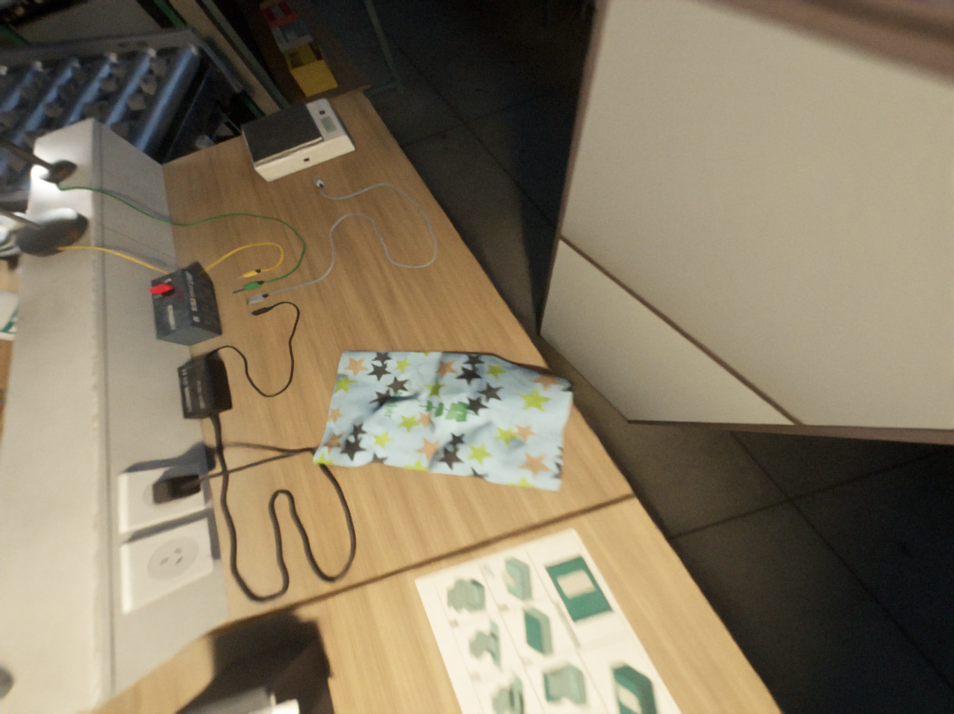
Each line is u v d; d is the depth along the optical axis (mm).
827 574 883
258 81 1537
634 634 303
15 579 294
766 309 328
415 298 478
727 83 223
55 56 1069
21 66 1080
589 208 445
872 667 807
